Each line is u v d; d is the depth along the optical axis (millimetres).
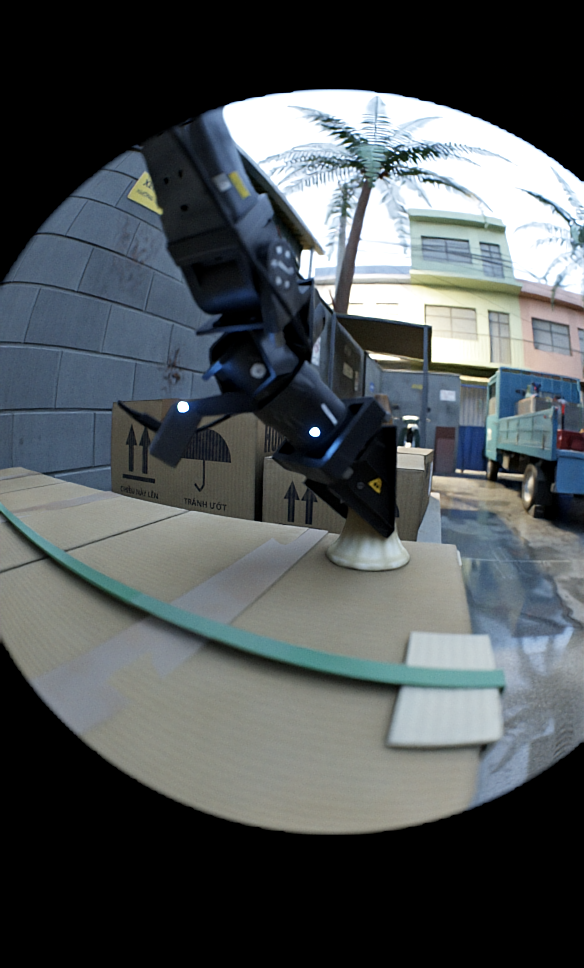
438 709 120
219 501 639
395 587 278
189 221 161
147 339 1219
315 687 147
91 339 922
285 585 272
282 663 166
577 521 3034
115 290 965
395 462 306
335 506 359
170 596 226
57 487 499
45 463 795
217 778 70
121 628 167
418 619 222
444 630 205
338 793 71
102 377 1019
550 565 1906
